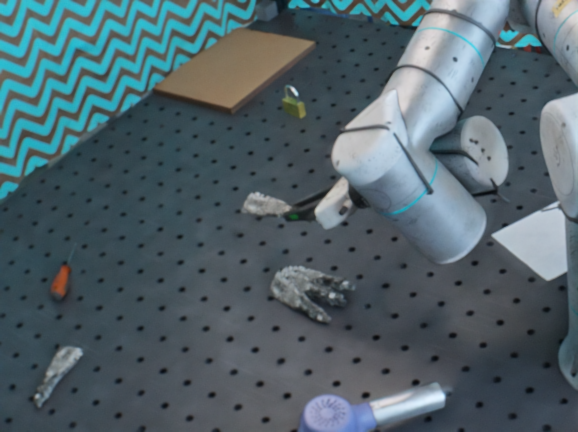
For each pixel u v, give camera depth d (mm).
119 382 1362
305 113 1963
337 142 1233
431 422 1281
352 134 1225
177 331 1444
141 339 1429
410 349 1401
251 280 1544
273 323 1456
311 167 1809
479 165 1308
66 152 1992
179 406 1311
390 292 1508
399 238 1621
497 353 1387
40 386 1320
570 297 1281
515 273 1533
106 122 3585
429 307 1476
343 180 1468
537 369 1356
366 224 1657
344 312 1473
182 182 1787
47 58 1823
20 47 1751
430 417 1292
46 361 1385
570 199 1154
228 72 2108
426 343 1410
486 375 1351
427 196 1231
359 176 1191
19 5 1729
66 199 1753
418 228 1249
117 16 1964
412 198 1221
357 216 1677
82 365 1379
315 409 1202
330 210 1407
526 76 2048
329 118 1952
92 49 1924
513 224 1637
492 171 1328
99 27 1923
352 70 2113
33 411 1295
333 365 1378
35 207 1734
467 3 1346
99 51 1939
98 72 1950
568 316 1444
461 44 1311
